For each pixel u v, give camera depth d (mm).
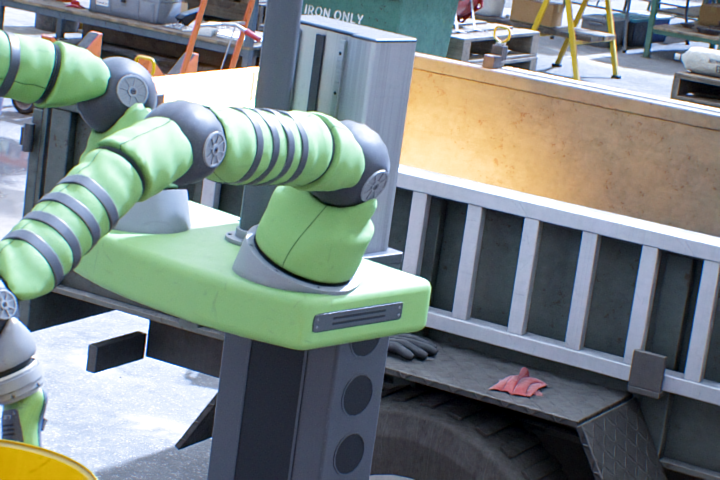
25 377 2191
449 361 3752
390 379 3992
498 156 5504
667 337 3672
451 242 3891
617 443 3575
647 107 5273
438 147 5589
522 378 3637
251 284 2819
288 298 2794
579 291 3693
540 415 3526
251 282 2826
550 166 5433
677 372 3653
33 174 4329
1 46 2965
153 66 4103
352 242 2799
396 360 3712
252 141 2509
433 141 5594
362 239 2814
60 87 3014
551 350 3731
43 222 2246
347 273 2833
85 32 12395
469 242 3789
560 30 13552
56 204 2268
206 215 3200
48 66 3003
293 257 2799
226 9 11885
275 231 2814
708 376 3671
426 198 3823
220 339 4149
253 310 2816
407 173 3833
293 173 2621
